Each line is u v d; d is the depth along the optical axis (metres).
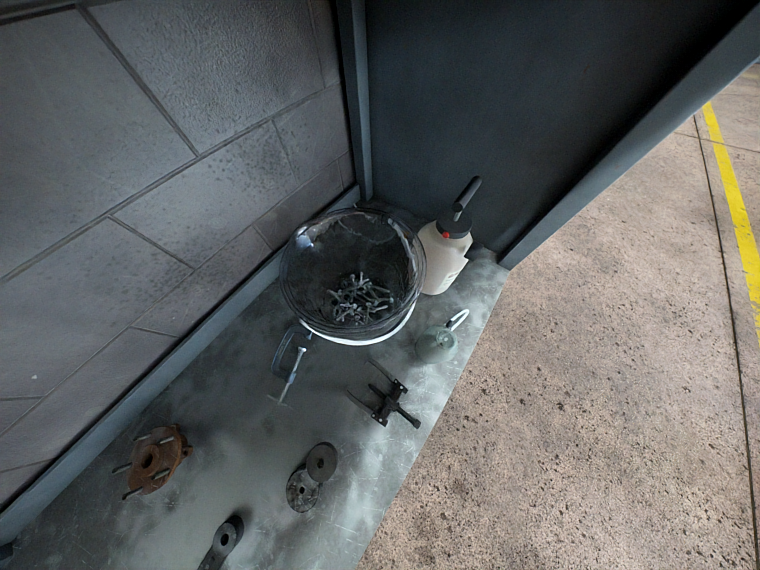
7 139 0.210
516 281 0.859
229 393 0.524
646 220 0.973
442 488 0.553
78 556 0.377
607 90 0.292
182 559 0.370
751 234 0.884
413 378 0.513
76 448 0.415
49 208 0.260
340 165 0.713
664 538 0.459
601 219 0.996
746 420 0.554
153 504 0.415
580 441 0.575
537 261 0.900
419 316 0.593
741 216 0.943
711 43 0.202
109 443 0.477
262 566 0.360
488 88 0.382
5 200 0.228
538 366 0.689
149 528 0.395
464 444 0.601
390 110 0.540
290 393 0.516
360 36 0.423
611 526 0.480
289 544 0.374
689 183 1.089
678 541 0.454
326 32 0.428
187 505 0.412
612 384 0.640
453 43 0.362
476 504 0.529
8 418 0.326
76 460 0.427
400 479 0.415
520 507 0.517
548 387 0.655
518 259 0.589
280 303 0.647
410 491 0.556
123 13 0.227
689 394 0.603
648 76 0.259
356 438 0.458
